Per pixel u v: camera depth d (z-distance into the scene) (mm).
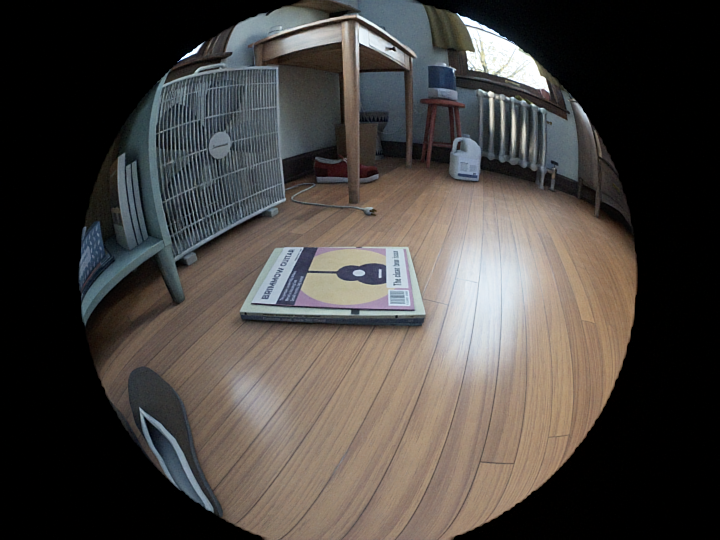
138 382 240
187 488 152
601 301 444
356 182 906
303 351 395
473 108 1476
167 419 218
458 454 245
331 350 397
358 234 732
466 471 222
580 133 1021
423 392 329
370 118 1597
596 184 955
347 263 555
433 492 206
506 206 977
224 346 397
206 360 368
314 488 217
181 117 464
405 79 1222
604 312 409
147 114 274
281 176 880
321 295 468
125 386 279
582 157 1124
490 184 1288
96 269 308
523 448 227
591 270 564
